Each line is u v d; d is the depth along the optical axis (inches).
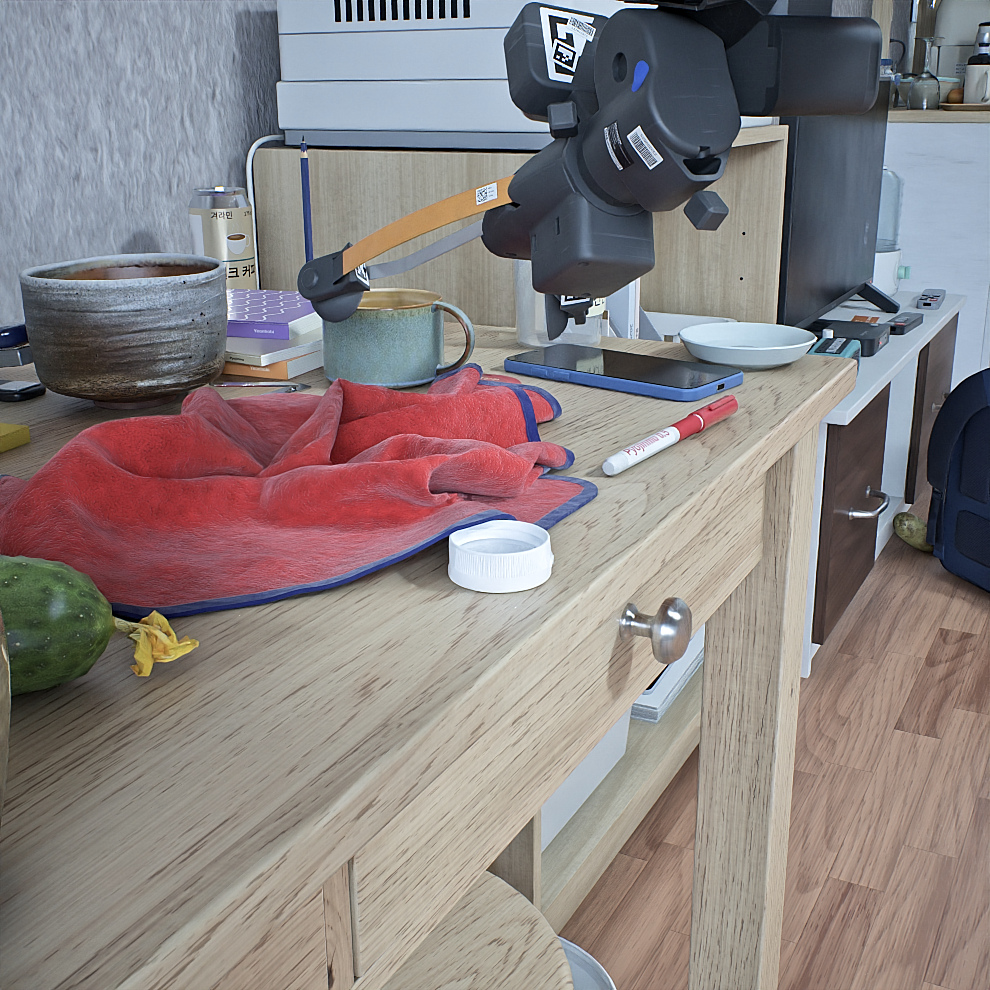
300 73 45.82
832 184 89.85
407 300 33.93
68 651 15.47
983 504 92.09
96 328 28.12
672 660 24.75
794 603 35.60
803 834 63.36
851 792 67.07
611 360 33.44
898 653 83.32
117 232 42.63
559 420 28.88
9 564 15.51
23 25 38.06
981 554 92.37
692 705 69.21
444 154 43.36
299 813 13.37
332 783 13.94
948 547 96.41
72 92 40.08
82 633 15.59
